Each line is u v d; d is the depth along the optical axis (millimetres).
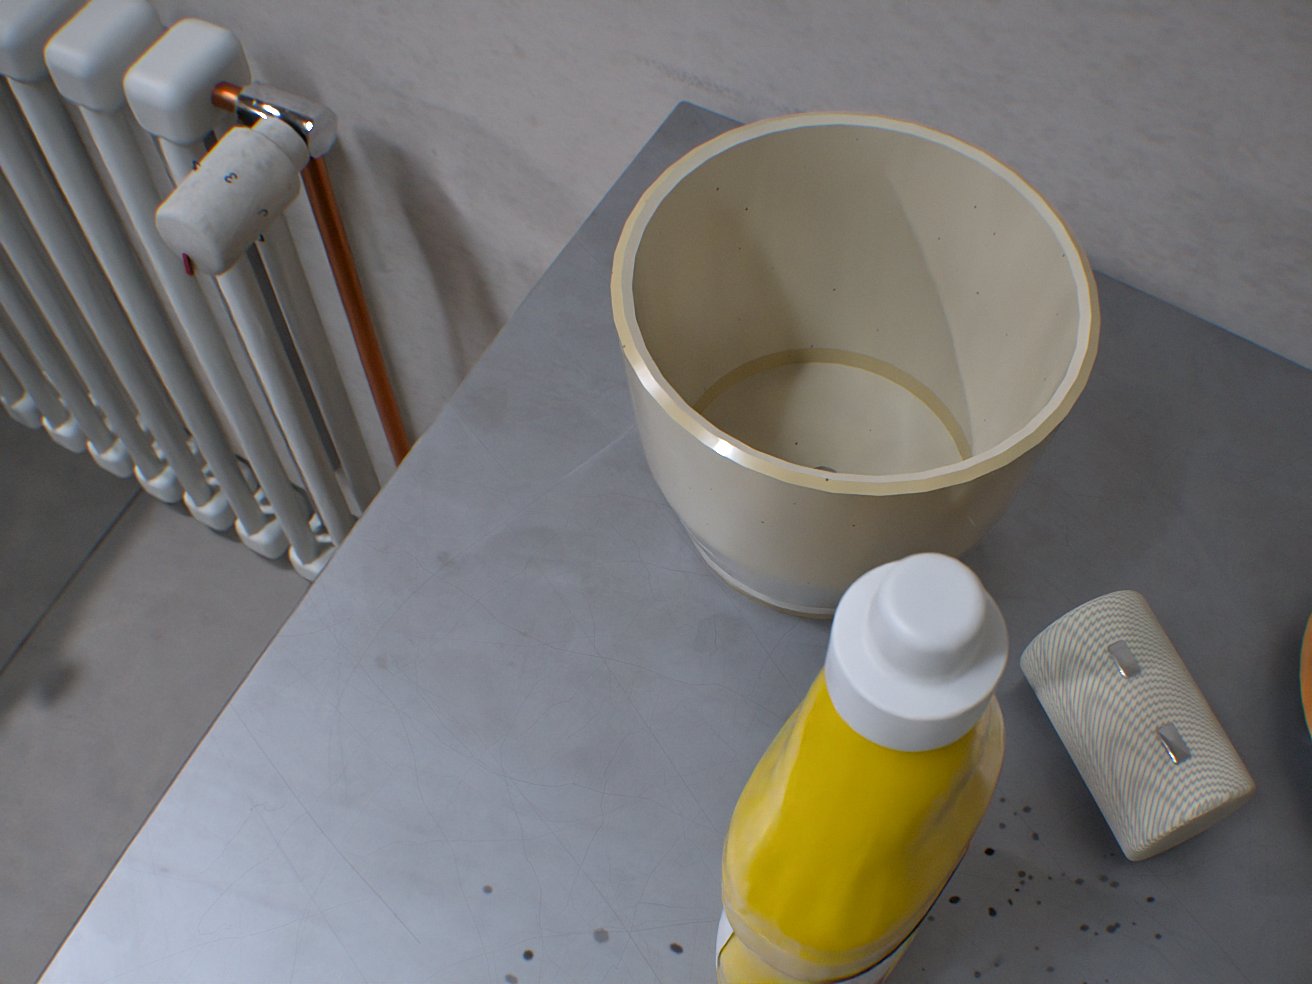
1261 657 463
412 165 741
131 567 1331
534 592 471
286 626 465
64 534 1346
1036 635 466
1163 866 432
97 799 1229
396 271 848
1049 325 408
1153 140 485
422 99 685
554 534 481
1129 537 483
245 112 643
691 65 574
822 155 422
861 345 494
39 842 1210
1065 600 472
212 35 647
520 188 711
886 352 492
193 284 827
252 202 614
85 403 1135
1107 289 530
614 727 451
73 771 1240
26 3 663
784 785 271
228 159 610
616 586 473
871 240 452
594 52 596
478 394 506
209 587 1322
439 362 922
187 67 639
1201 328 523
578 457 494
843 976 311
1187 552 480
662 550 479
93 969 414
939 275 451
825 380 500
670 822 438
